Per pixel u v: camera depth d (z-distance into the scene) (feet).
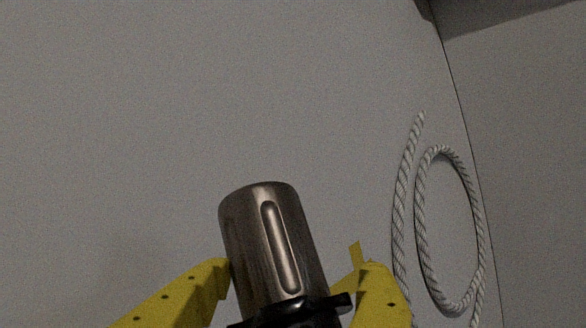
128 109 0.526
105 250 0.464
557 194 1.405
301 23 0.863
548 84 1.363
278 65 0.777
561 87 1.336
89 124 0.480
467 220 1.404
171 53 0.595
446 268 1.190
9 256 0.375
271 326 0.336
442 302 1.080
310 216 0.761
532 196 1.466
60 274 0.415
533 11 1.343
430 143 1.261
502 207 1.545
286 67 0.794
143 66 0.555
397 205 0.982
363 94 0.998
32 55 0.433
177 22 0.614
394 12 1.268
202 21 0.653
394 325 0.282
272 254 0.366
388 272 0.352
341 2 1.016
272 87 0.752
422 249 1.043
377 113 1.033
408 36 1.312
